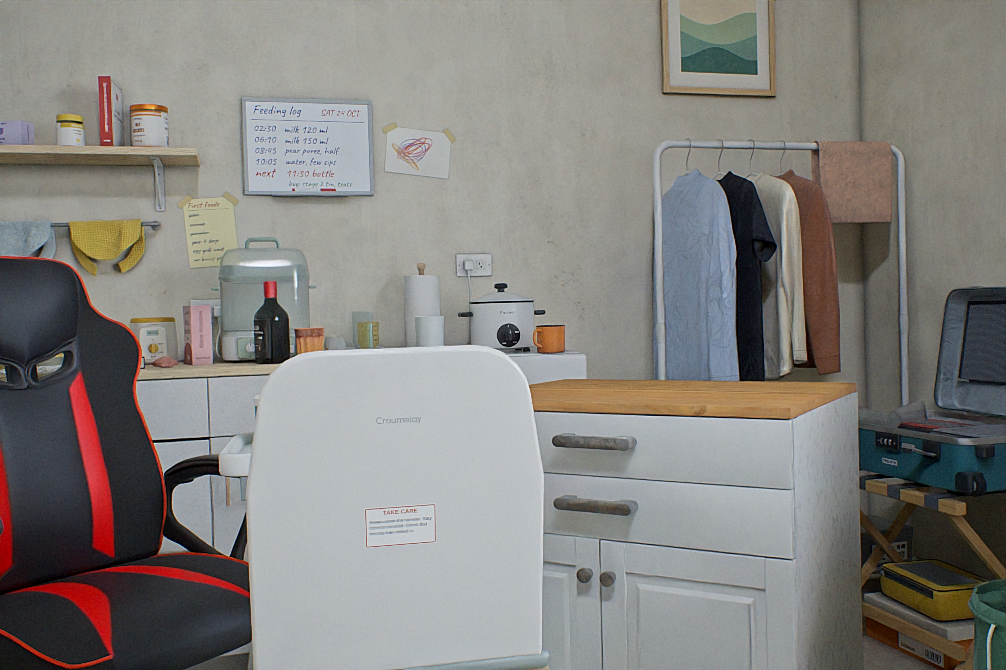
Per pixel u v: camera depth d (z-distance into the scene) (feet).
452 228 10.256
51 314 6.750
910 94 10.693
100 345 7.084
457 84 10.246
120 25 9.343
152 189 9.445
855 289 11.596
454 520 3.770
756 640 5.719
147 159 9.077
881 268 11.285
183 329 9.543
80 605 5.611
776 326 9.718
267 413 3.536
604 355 10.744
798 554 5.683
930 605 8.248
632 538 6.099
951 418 9.337
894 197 11.016
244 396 8.216
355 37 9.950
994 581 5.847
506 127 10.398
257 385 8.243
